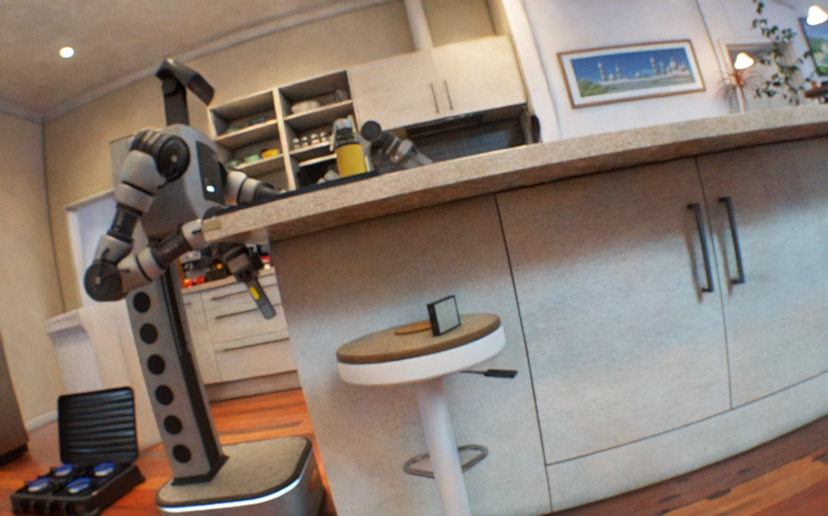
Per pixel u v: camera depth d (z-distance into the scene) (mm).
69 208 3923
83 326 2151
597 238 1092
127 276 941
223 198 1292
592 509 1084
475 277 1109
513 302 1107
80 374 2294
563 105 3226
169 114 1202
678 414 1097
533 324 1107
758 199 1066
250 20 3602
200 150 1160
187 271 3665
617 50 3173
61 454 1925
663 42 3143
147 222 1097
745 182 1066
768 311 1075
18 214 3476
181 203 1092
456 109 3323
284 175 3781
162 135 977
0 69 2810
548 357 1108
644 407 1101
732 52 4410
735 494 924
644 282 1090
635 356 1097
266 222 824
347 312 1126
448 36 3696
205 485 1125
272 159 3427
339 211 865
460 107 3321
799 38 3083
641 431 1103
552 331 1105
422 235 1111
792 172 1057
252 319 3247
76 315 2164
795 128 826
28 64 2949
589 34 3193
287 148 3390
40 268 3697
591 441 1110
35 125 3785
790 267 1067
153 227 1106
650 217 1084
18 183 3506
